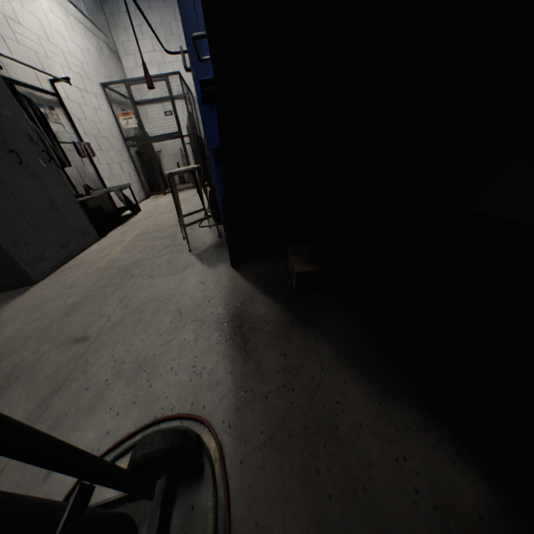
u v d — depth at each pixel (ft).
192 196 12.239
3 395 2.415
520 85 1.406
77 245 6.420
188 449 1.290
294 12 1.283
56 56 8.208
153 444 1.222
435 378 1.806
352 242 3.836
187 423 1.832
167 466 1.345
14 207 4.762
